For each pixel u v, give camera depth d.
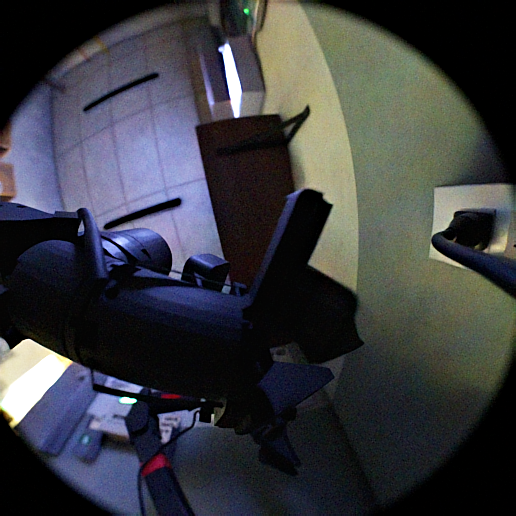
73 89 0.916
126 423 0.210
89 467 0.241
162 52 0.964
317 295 0.055
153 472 0.143
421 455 0.094
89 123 1.196
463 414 0.064
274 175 0.468
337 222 0.316
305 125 0.300
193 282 0.112
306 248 0.060
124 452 0.340
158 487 0.121
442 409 0.093
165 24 0.737
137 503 0.177
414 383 0.148
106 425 0.366
